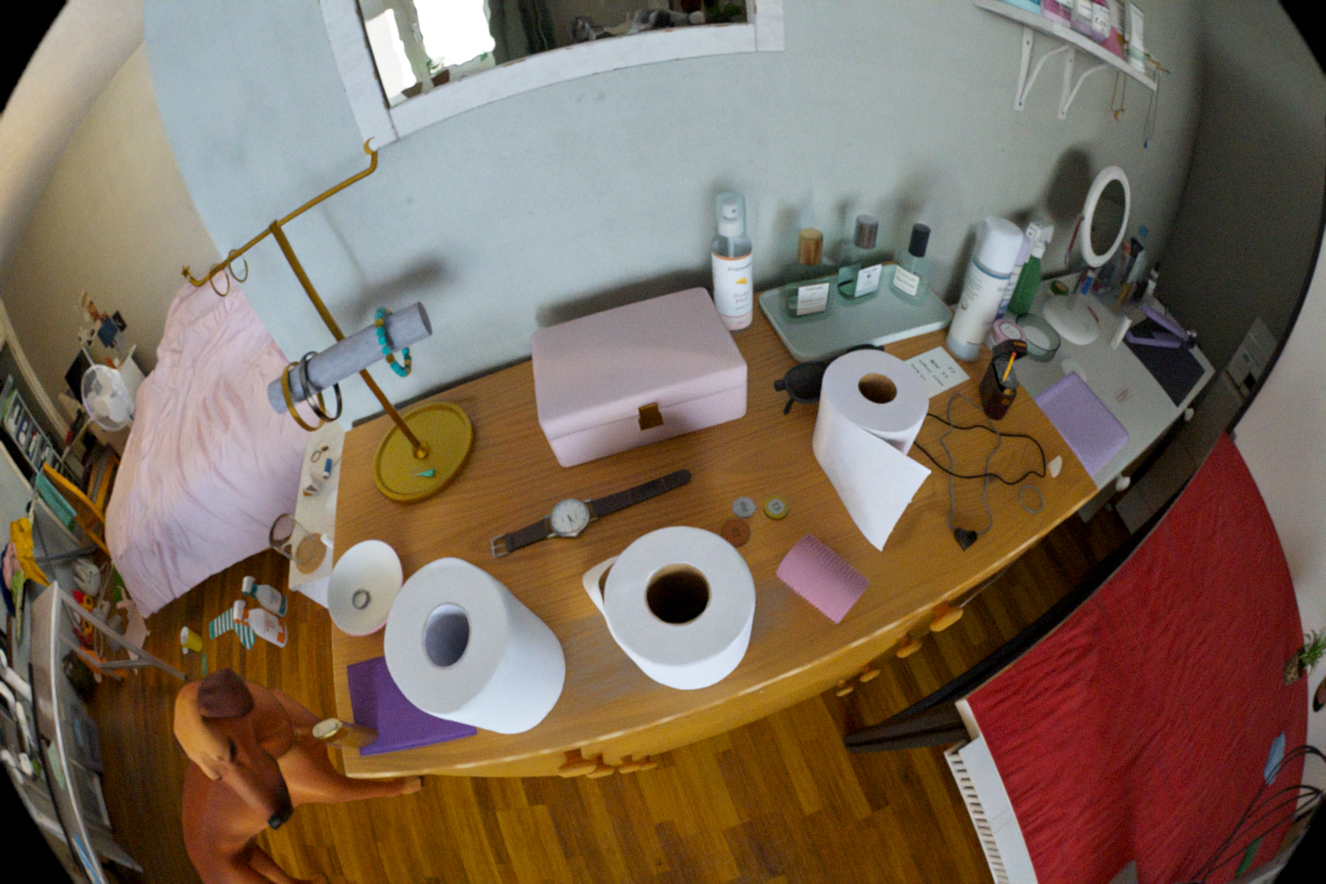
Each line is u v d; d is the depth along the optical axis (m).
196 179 0.242
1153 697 0.322
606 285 0.544
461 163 0.379
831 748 0.961
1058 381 0.586
